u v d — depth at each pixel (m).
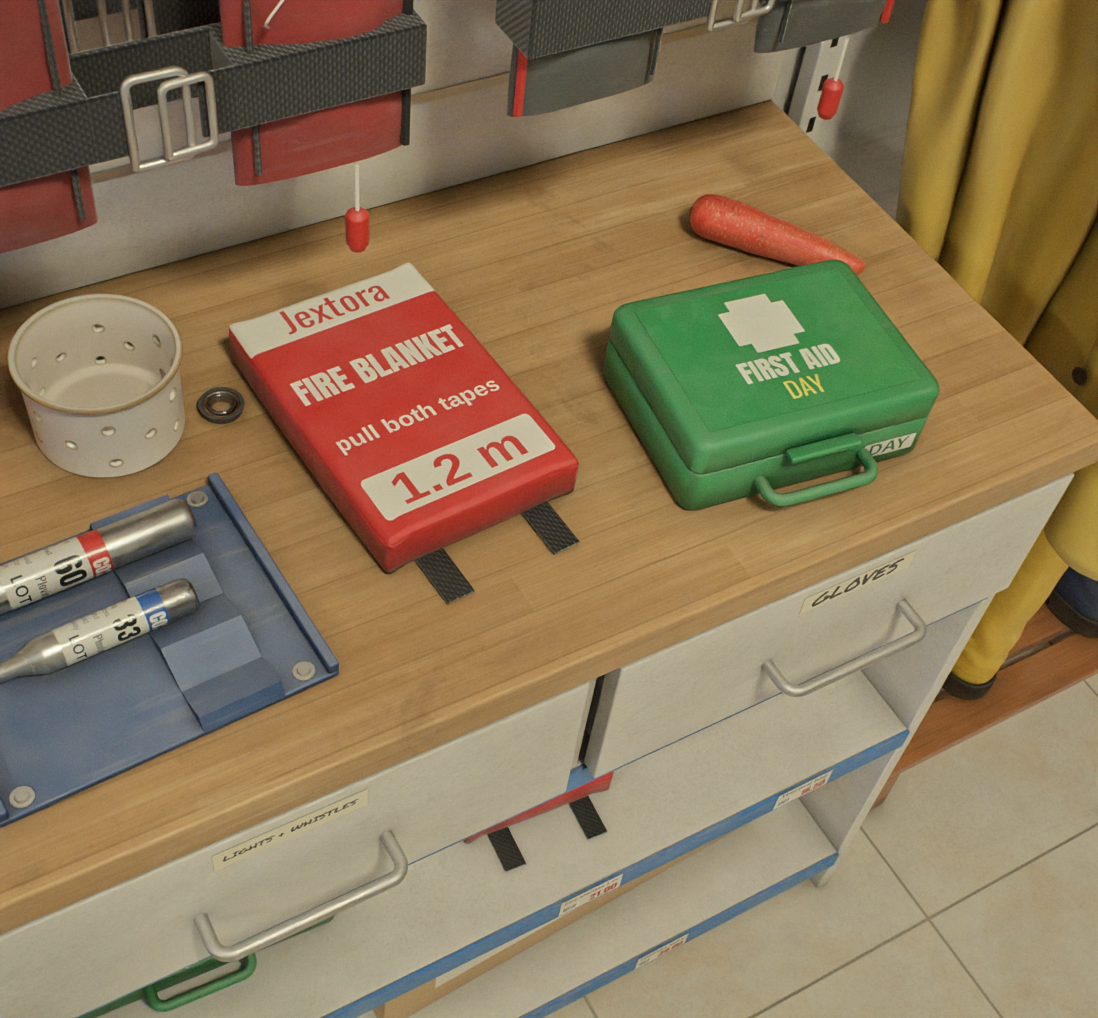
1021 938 1.885
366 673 0.981
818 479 1.131
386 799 1.012
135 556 0.995
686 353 1.095
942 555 1.201
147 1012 1.310
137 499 1.053
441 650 0.998
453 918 1.394
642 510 1.094
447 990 1.640
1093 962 1.874
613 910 1.736
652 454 1.117
